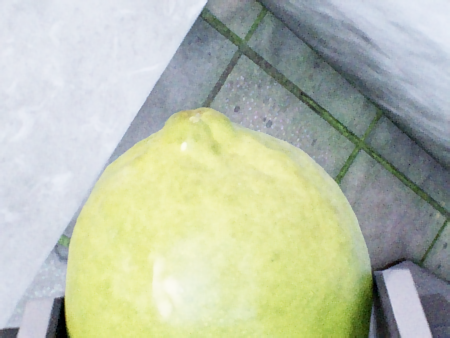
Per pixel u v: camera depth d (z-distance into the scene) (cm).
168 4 53.0
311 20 168.9
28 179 51.7
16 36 48.2
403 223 230.0
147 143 20.2
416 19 131.6
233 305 18.3
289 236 18.8
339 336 19.4
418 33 137.4
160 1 52.6
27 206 52.2
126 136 171.9
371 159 214.5
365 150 212.5
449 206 238.7
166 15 53.2
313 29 174.7
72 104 51.6
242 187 18.9
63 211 53.8
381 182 219.5
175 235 18.4
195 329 18.3
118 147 171.7
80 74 51.3
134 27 52.2
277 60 187.2
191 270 18.3
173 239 18.4
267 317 18.4
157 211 18.8
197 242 18.4
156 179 19.2
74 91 51.4
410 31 138.9
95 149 53.6
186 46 172.7
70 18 49.7
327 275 19.1
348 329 19.5
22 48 48.7
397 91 182.3
